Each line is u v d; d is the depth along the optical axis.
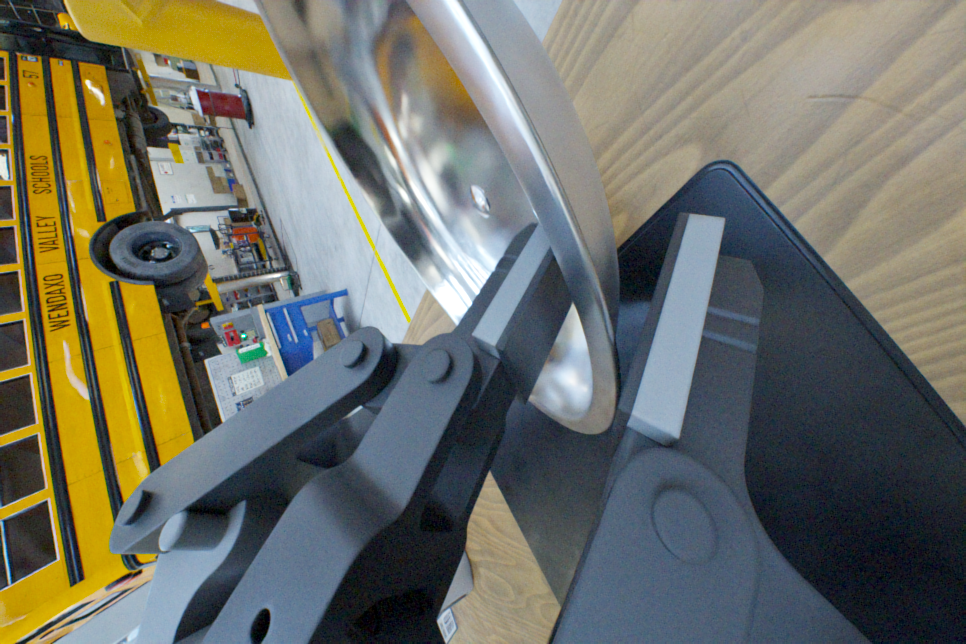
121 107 5.627
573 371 0.094
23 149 3.642
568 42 0.145
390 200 0.140
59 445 2.753
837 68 0.087
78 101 4.296
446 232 0.148
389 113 0.107
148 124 6.733
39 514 2.657
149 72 11.403
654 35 0.119
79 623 3.120
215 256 9.288
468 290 0.157
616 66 0.132
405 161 0.126
